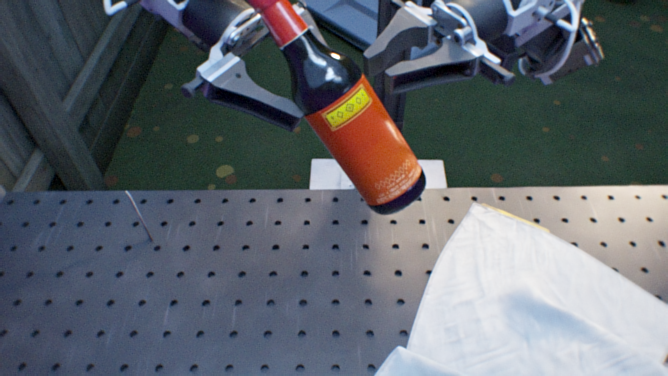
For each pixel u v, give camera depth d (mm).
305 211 892
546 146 2063
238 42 474
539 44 580
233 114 2221
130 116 2222
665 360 702
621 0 2805
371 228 865
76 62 1786
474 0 488
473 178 1950
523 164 1997
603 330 725
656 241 839
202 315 760
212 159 2036
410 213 886
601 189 918
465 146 2069
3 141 1398
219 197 916
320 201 907
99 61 1878
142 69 2367
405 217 880
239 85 436
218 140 2110
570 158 2016
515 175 1958
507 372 695
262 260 825
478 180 1942
